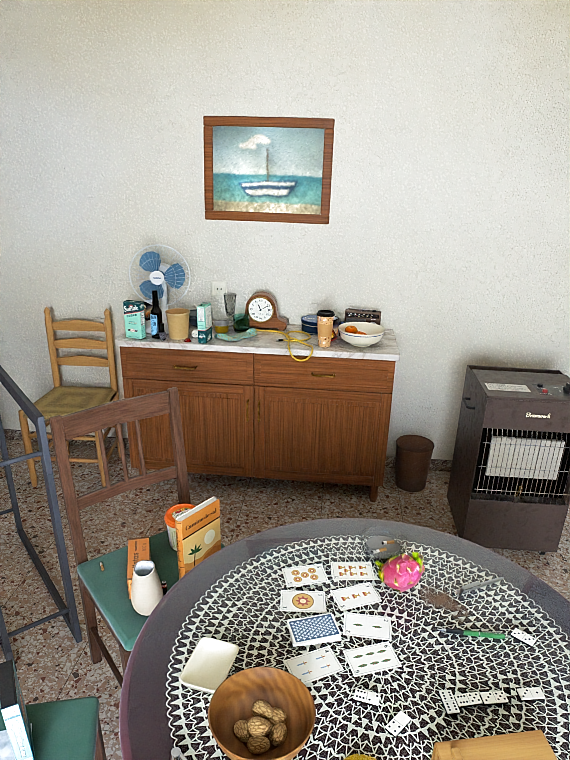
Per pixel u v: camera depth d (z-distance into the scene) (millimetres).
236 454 2759
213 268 2849
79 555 1667
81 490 2868
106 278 2930
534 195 2554
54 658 1876
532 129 2452
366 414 2604
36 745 1117
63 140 2689
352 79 2459
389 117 2501
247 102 2541
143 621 1452
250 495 2865
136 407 1706
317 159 2587
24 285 2994
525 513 2322
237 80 2510
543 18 2285
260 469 2773
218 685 948
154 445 2791
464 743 809
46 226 2859
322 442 2683
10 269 2968
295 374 2562
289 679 914
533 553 2457
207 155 2621
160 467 2833
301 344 2581
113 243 2856
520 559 2419
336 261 2769
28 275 2970
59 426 1555
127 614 1473
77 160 2719
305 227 2724
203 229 2781
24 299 3024
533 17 2288
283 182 2642
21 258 2939
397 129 2516
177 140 2636
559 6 2261
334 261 2770
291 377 2569
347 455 2694
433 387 2959
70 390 3005
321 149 2569
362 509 2766
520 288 2719
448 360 2895
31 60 2565
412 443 3008
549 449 2189
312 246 2755
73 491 1617
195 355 2584
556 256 2643
